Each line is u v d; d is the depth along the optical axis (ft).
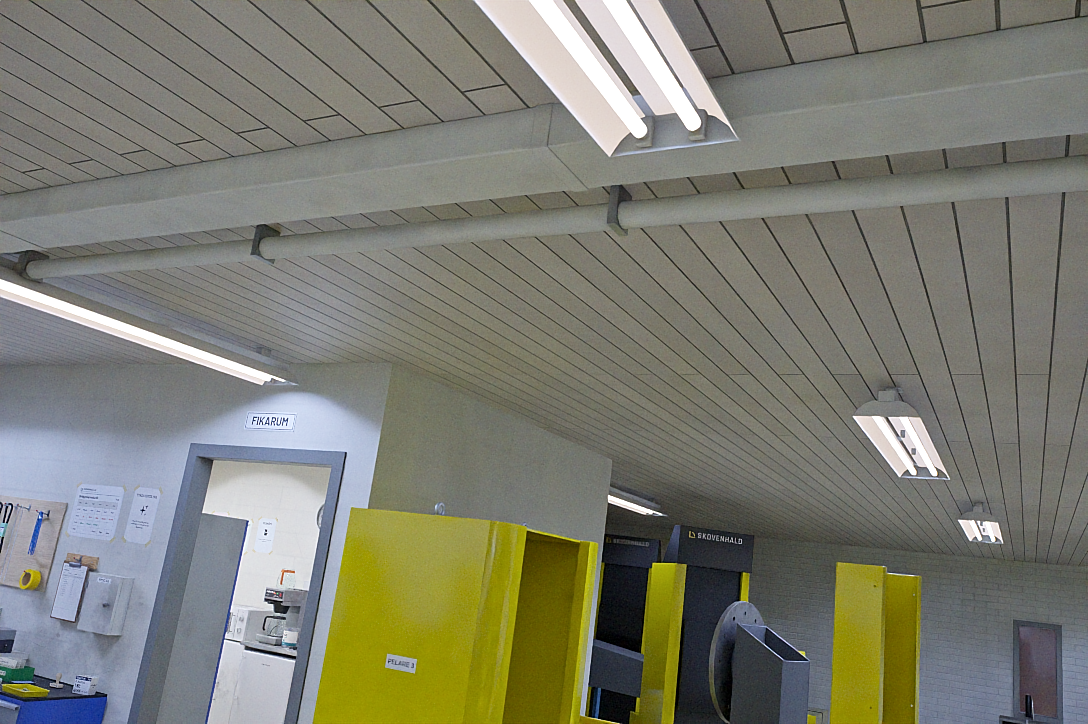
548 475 19.093
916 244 7.464
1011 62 4.622
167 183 7.795
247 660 22.685
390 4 5.165
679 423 16.375
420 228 7.916
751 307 9.557
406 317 11.686
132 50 6.025
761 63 5.267
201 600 16.635
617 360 12.475
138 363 17.395
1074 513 20.994
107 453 17.156
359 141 6.787
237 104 6.580
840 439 15.929
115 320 11.754
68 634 16.248
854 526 30.140
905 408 11.485
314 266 10.086
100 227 8.691
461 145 6.280
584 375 13.613
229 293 11.638
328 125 6.722
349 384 14.738
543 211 7.346
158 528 15.915
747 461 19.633
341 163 6.813
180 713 16.204
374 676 11.014
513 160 6.177
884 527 29.252
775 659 11.470
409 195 6.990
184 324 13.677
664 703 24.989
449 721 10.365
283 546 25.805
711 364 12.046
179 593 15.577
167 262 9.567
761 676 11.525
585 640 12.635
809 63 5.171
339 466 14.297
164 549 15.695
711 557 26.070
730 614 12.021
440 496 15.576
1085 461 15.106
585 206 7.180
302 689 13.443
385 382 14.387
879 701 8.214
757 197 6.455
